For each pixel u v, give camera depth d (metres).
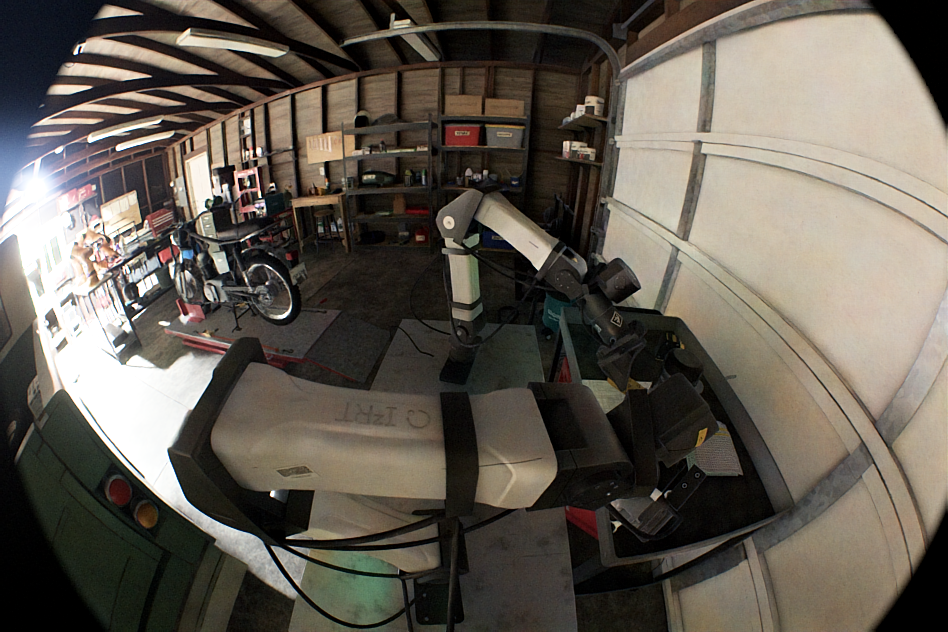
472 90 3.115
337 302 2.670
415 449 0.129
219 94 2.354
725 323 0.845
